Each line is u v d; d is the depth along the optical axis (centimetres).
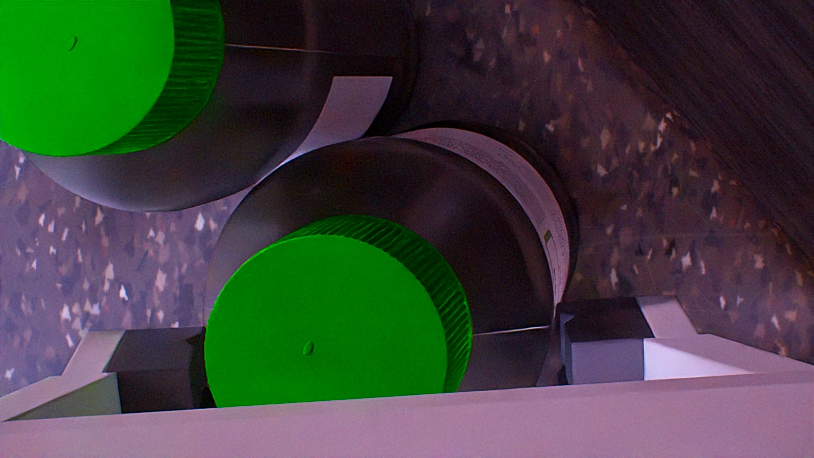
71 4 15.3
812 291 25.8
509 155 22.8
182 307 27.5
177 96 15.9
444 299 15.5
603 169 26.0
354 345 15.2
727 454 11.5
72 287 27.8
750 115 113.1
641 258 26.1
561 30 25.9
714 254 25.9
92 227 27.6
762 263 25.8
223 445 12.2
